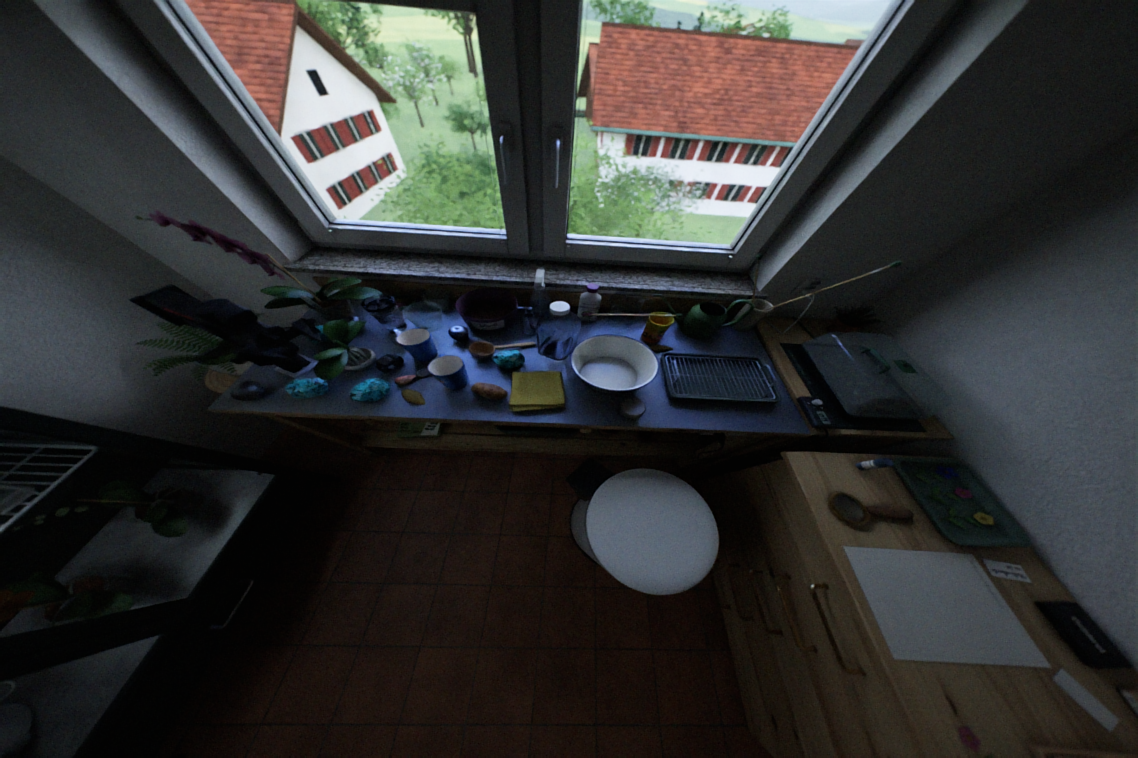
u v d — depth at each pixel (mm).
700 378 956
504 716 955
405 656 1031
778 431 844
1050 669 568
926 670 556
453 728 932
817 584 706
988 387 812
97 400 921
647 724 962
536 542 1284
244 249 722
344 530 1270
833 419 856
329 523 1284
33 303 796
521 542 1281
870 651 583
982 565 680
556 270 1100
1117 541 609
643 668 1047
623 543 759
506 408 839
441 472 1458
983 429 815
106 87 611
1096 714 530
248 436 1385
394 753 894
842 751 638
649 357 898
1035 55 536
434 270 1051
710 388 900
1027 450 736
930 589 641
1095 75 558
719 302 1125
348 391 844
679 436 1433
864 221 834
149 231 926
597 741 933
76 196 827
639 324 1122
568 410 847
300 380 788
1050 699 540
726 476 1150
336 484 1391
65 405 862
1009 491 759
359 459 1476
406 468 1460
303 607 1099
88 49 569
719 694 1017
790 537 823
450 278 1036
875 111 708
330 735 909
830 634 646
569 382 915
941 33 594
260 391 794
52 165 754
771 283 1056
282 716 927
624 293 1122
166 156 728
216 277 1101
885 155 686
